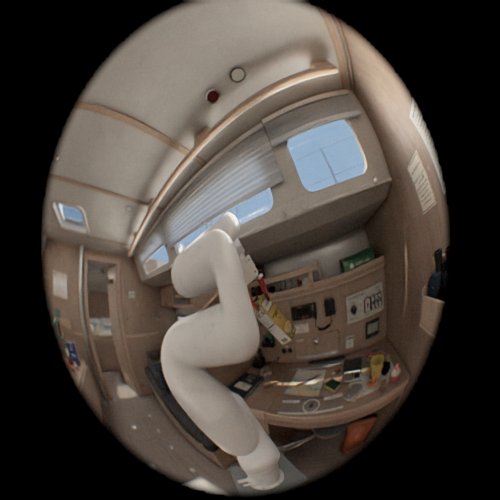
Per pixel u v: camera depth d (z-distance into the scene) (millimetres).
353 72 142
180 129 425
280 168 512
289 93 353
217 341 144
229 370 705
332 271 916
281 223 568
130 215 786
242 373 787
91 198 409
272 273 1232
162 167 565
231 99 370
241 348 139
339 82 237
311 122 380
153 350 1423
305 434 453
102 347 974
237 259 225
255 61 235
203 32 101
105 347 1046
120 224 819
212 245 201
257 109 425
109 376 736
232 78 288
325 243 976
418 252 144
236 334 142
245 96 366
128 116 240
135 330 1290
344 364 441
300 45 148
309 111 374
